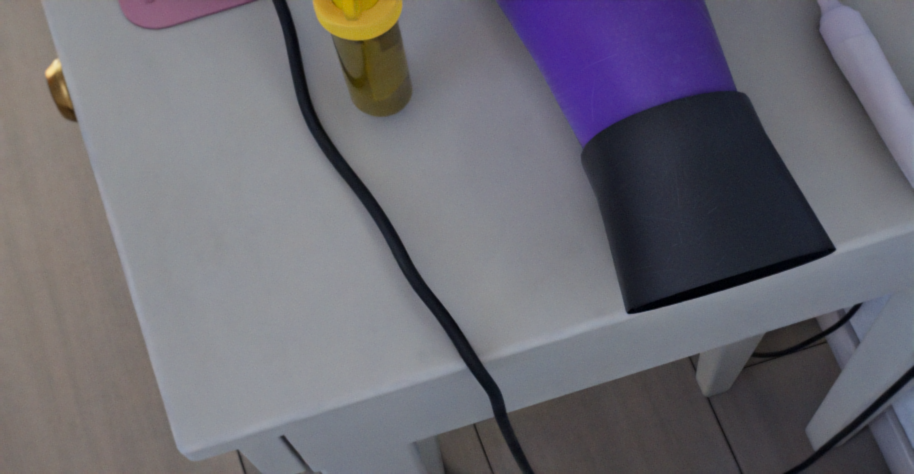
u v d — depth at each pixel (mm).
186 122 630
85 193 1440
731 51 640
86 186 1443
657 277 554
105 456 1342
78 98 635
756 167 559
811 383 1361
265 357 590
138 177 620
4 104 1478
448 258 605
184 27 647
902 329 959
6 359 1377
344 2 519
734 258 555
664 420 1349
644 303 558
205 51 643
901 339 969
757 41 642
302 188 618
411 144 625
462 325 594
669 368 1368
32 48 1502
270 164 622
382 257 606
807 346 1374
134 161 623
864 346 1058
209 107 633
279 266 605
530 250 606
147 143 626
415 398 655
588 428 1347
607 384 1362
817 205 613
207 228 611
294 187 618
